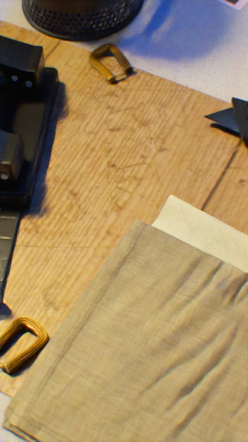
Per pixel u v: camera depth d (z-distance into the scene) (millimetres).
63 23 653
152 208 538
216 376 453
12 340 490
